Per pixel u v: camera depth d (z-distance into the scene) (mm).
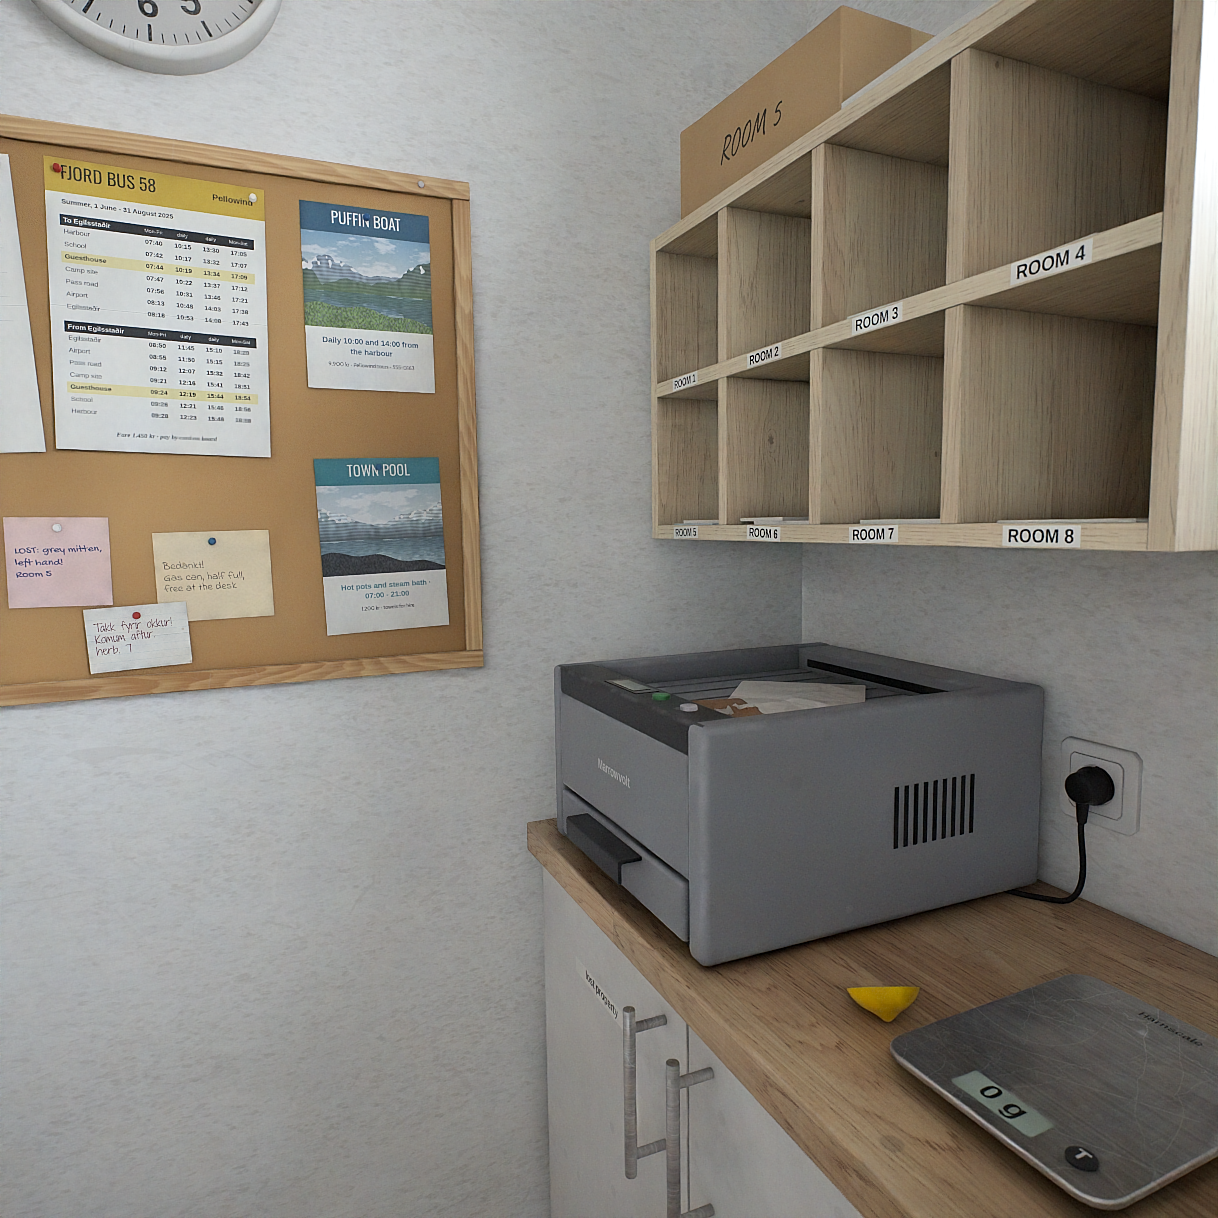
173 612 949
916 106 730
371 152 1003
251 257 952
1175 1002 685
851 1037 645
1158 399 522
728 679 1078
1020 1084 562
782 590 1289
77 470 904
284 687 1015
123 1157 989
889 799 798
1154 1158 496
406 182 1006
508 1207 1194
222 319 945
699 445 1162
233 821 1005
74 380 894
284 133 964
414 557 1052
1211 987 706
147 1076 992
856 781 780
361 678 1050
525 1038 1182
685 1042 776
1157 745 808
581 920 1008
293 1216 1074
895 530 735
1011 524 626
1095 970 735
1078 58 657
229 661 979
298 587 1002
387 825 1079
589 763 949
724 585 1248
